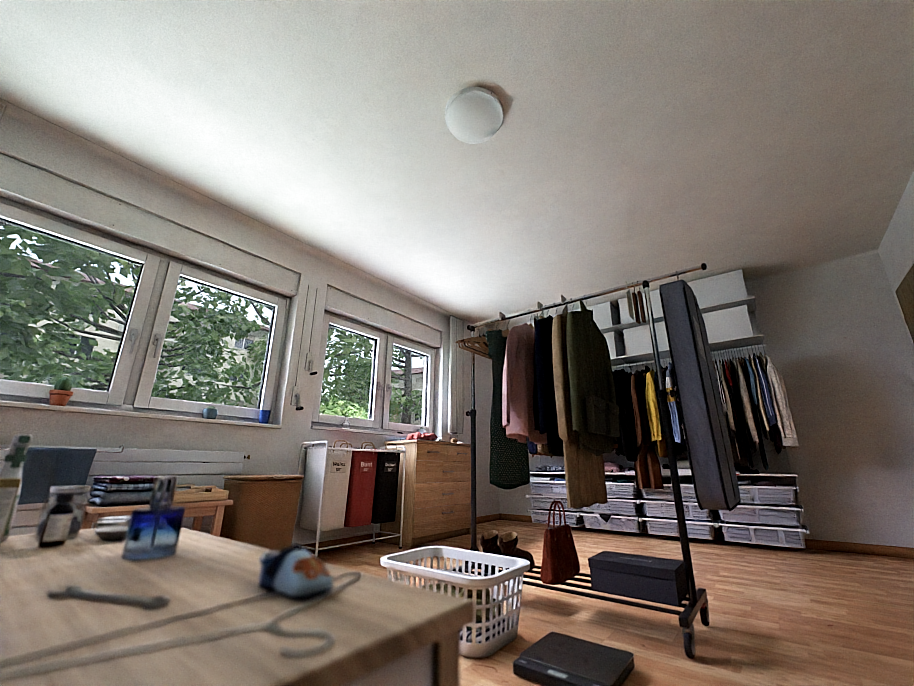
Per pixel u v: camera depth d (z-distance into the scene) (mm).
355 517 2919
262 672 328
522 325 2158
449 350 4738
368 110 2062
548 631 1560
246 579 599
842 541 3084
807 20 1641
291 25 1666
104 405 2252
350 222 3004
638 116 2092
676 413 3508
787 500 3075
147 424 2305
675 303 1550
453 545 3281
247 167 2456
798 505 3204
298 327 3195
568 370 1788
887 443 3061
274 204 2801
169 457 2297
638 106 2034
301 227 3069
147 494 1904
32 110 2068
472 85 1925
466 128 2058
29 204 2140
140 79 1900
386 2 1583
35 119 2121
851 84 1914
